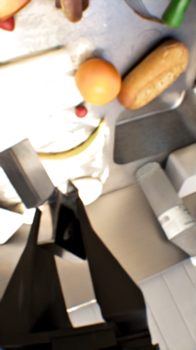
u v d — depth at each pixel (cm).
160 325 56.6
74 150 48.1
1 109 34.0
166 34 33.4
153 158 66.8
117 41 31.8
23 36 26.2
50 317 11.7
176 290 61.7
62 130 43.3
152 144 67.1
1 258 63.1
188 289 61.7
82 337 8.7
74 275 60.7
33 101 35.3
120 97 37.7
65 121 41.7
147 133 69.2
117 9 27.5
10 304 10.1
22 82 28.7
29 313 9.7
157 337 54.8
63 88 35.4
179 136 68.8
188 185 74.4
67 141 46.5
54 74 30.0
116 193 74.4
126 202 72.6
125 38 31.8
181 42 32.6
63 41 28.9
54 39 28.1
